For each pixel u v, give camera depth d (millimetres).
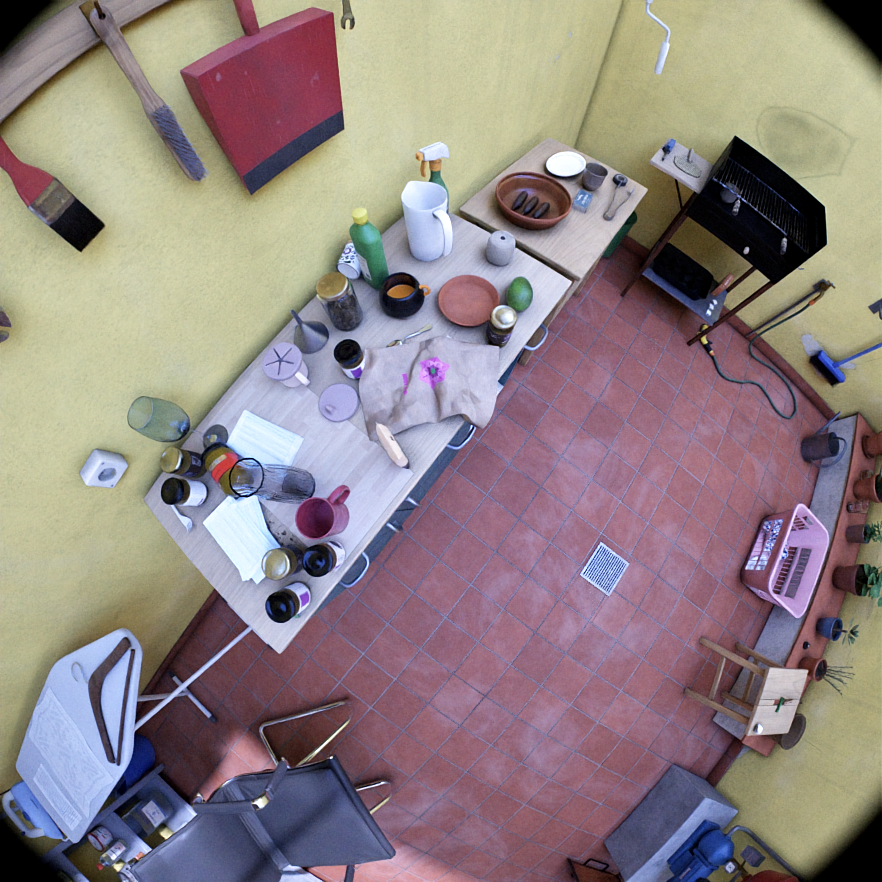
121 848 598
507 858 1042
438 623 1369
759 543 1410
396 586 1410
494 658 1328
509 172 1053
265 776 823
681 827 820
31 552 426
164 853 436
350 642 1349
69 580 549
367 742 1230
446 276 789
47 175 189
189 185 376
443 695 1289
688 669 1276
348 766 1195
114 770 462
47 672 549
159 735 1184
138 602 852
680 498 1486
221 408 708
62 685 511
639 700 1252
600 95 1179
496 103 789
